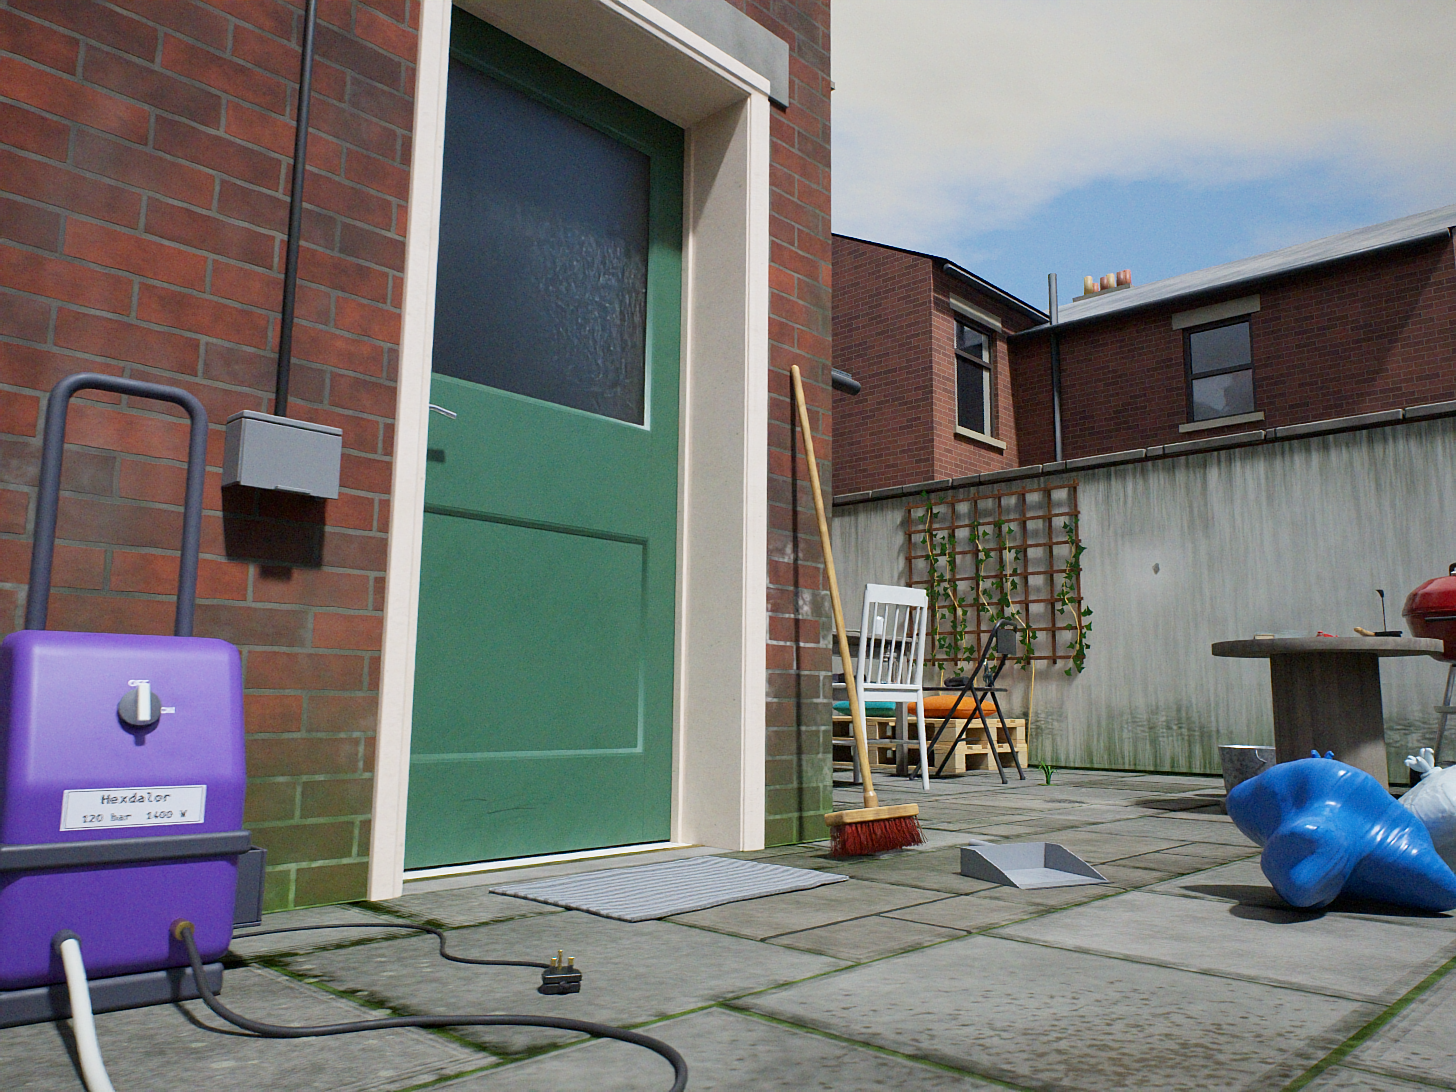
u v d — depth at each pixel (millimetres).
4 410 1631
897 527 7430
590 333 2834
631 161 3004
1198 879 2320
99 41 1778
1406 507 5338
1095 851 2754
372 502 2056
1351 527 5496
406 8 2215
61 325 1698
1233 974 1492
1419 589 4387
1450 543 5193
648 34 2729
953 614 7033
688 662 2896
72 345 1707
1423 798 2050
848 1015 1274
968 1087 1040
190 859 1313
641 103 3015
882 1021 1251
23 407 1649
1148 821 3500
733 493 2854
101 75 1776
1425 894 1915
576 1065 1090
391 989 1368
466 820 2413
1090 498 6485
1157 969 1519
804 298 3094
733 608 2805
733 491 2855
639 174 3021
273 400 1934
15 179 1671
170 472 1795
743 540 2809
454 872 2307
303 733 1917
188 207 1858
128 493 1745
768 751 2801
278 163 1983
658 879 2210
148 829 1285
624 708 2794
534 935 1692
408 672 2065
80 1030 1068
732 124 3026
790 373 3015
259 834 1845
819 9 3285
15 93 1682
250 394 1905
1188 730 5933
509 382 2630
